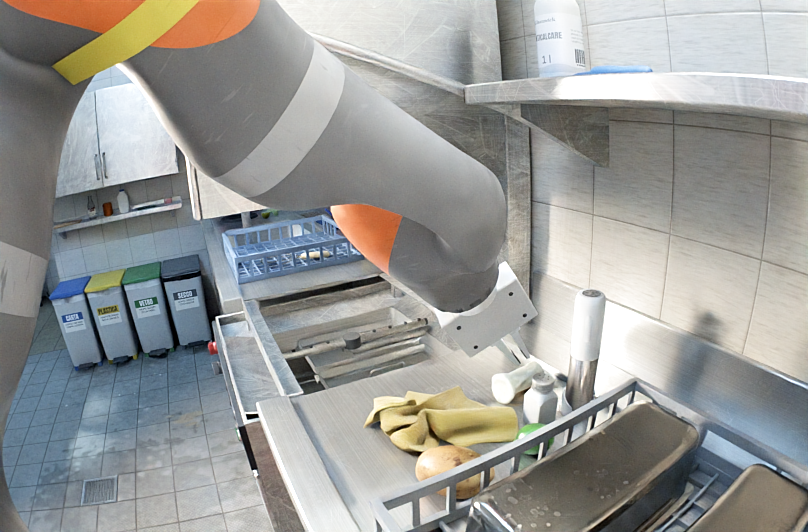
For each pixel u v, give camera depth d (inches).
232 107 10.44
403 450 28.42
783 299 20.86
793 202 19.35
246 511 63.43
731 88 13.38
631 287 33.35
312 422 32.65
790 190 19.41
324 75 12.01
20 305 6.95
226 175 12.34
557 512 16.34
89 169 99.03
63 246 110.39
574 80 21.18
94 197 112.05
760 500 13.29
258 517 62.30
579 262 38.42
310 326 58.37
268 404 34.10
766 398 21.81
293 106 11.42
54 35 7.18
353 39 31.14
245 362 48.12
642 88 17.53
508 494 17.88
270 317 58.86
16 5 6.10
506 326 23.57
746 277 23.48
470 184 15.17
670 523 18.51
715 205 25.03
